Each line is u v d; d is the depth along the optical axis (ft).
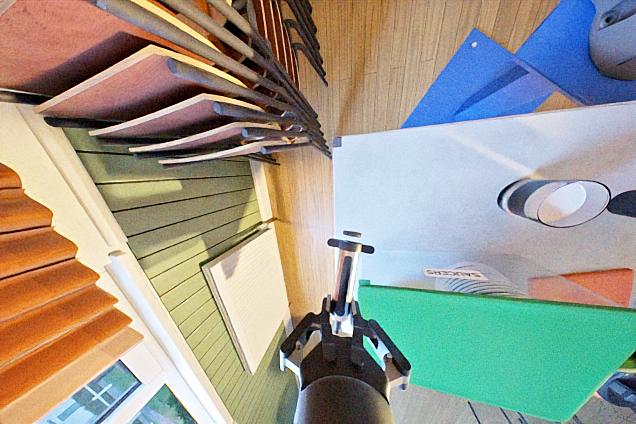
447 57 2.478
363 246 0.709
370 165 1.238
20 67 0.699
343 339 0.530
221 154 1.269
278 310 4.780
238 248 3.150
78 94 0.756
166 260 2.158
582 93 1.047
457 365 1.036
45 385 1.298
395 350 0.493
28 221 1.117
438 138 1.058
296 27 1.718
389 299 0.987
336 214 1.478
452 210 1.196
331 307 0.735
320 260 4.746
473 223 1.190
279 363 5.557
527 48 1.040
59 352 1.298
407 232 1.355
